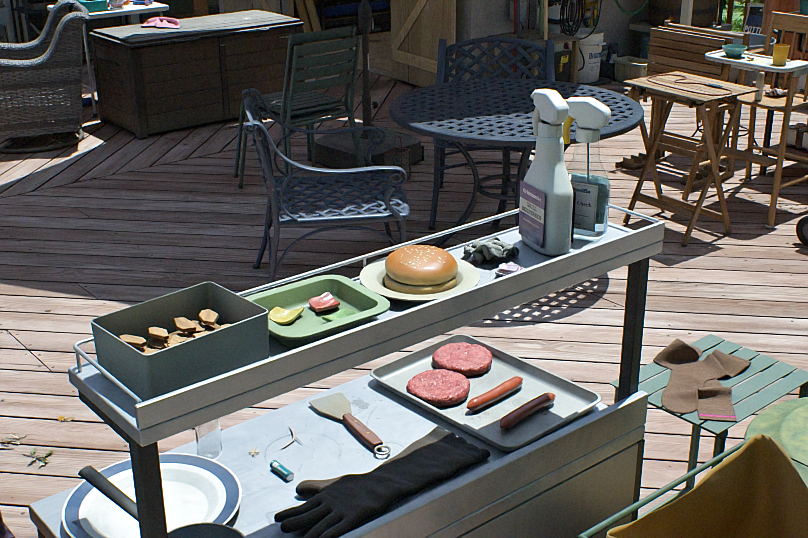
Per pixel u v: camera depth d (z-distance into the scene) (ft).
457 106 15.022
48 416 11.720
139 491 3.967
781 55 16.349
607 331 13.603
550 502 5.540
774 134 22.225
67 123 23.495
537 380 6.371
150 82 21.940
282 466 5.457
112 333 4.178
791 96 16.617
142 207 18.209
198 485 5.357
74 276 15.404
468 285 4.811
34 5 27.790
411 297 4.692
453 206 18.136
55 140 22.211
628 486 5.985
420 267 4.781
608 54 27.363
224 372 4.089
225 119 23.362
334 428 5.892
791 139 19.333
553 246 5.241
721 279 15.133
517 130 13.804
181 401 3.848
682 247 16.292
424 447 5.619
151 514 3.996
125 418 3.864
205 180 19.584
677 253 16.069
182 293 4.359
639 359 5.792
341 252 16.205
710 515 6.074
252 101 14.353
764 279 15.123
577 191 5.440
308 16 32.114
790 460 5.873
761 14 26.740
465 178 19.582
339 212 13.799
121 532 5.021
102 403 4.003
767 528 6.244
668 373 8.252
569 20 26.841
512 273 4.830
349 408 6.033
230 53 22.923
